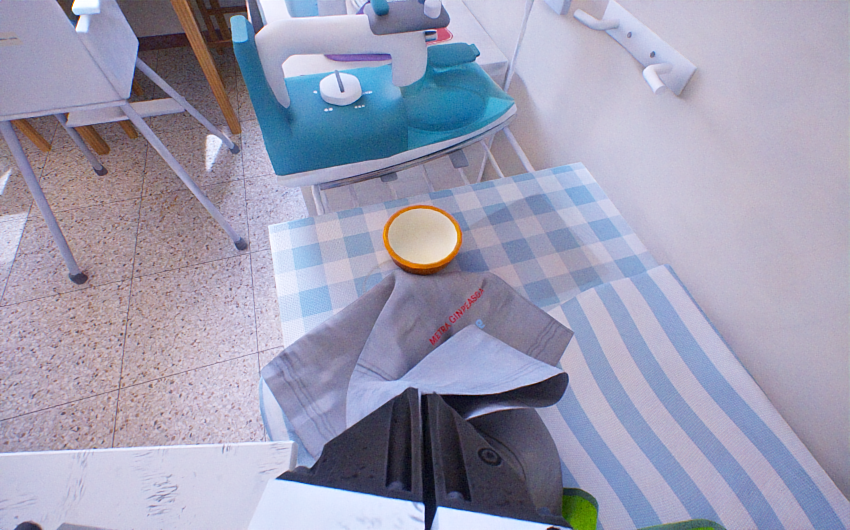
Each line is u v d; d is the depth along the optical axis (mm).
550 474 247
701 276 386
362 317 319
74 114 1328
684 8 340
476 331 295
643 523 253
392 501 101
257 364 1177
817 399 310
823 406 307
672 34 357
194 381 1142
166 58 2077
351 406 234
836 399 297
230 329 1236
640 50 389
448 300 315
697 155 361
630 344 323
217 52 2102
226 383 1142
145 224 1455
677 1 345
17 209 1469
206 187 1571
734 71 313
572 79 503
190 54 2108
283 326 322
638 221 450
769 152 302
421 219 361
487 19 680
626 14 395
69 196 1515
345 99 377
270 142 361
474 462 125
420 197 407
